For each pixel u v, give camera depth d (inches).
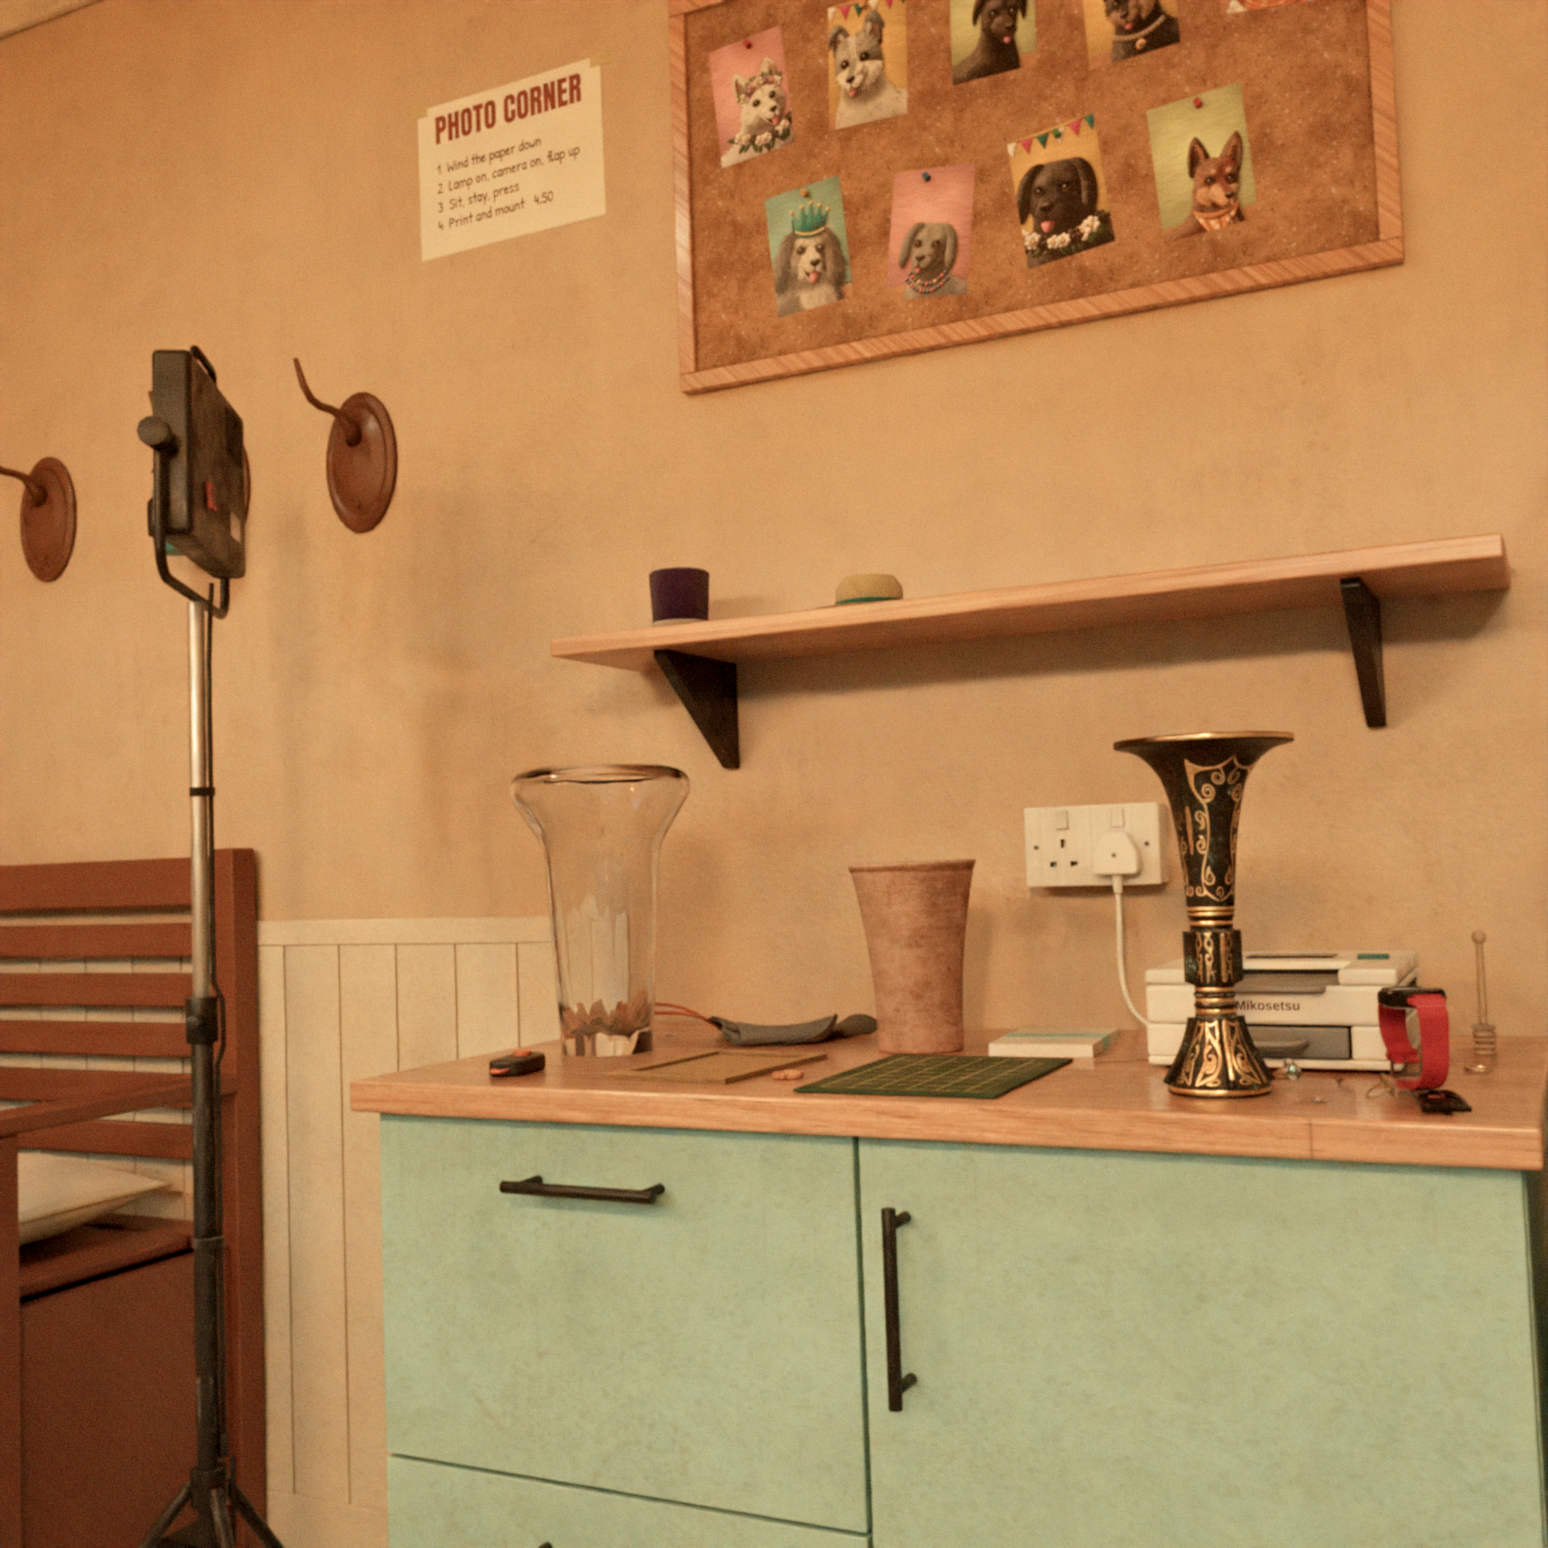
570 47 82.90
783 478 76.56
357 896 87.41
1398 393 64.28
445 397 85.81
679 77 79.06
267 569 91.11
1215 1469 46.51
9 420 101.27
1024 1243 49.28
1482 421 62.86
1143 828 66.53
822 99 75.75
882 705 73.88
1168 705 68.00
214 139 94.06
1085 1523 48.16
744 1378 53.42
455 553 85.17
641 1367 55.20
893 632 68.58
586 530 81.50
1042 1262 49.01
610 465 80.97
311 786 89.13
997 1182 49.73
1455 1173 43.91
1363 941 64.21
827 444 75.57
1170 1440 47.11
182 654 93.87
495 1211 58.14
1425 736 63.42
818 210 75.60
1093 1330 48.24
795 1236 52.75
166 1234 87.21
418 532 86.33
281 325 91.23
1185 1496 46.87
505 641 83.53
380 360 87.90
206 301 93.93
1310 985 53.39
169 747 94.10
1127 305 68.63
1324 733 65.13
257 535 91.54
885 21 74.38
